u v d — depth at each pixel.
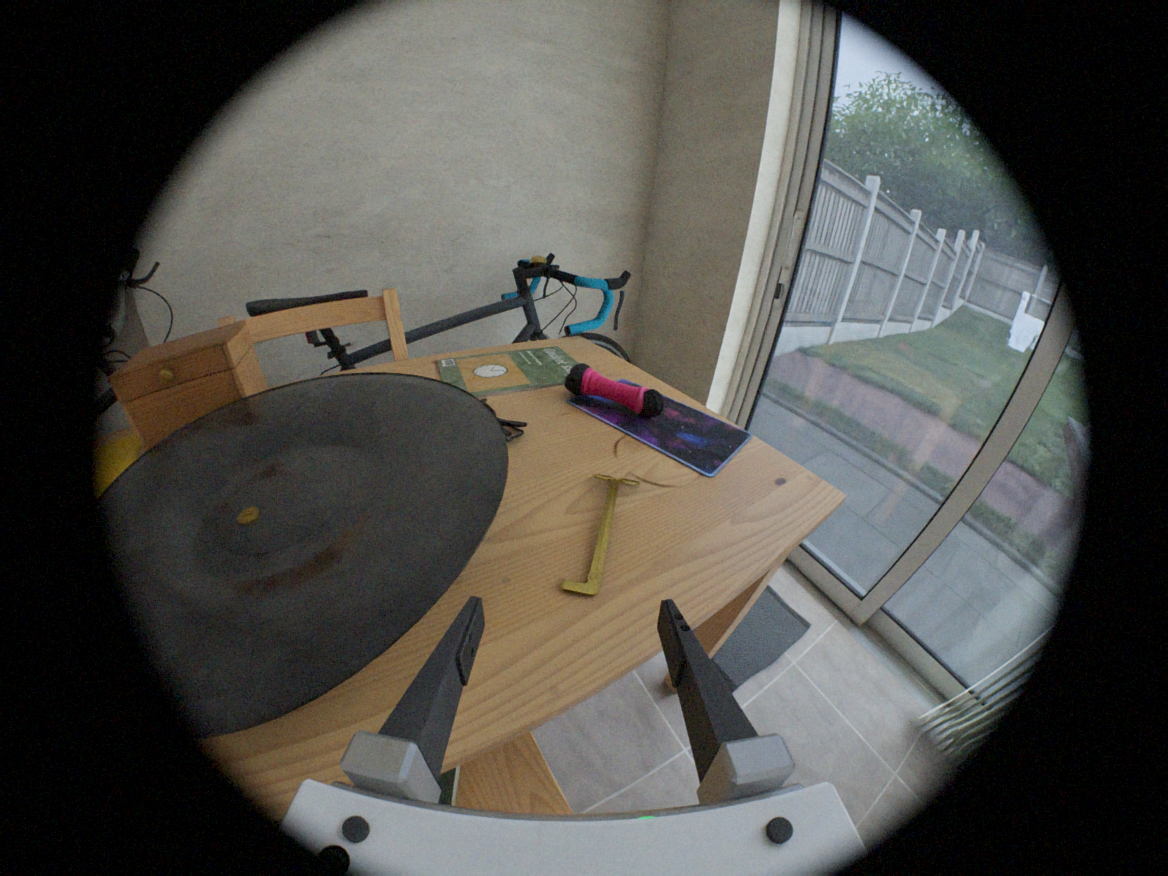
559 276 0.900
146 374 0.292
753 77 0.708
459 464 0.321
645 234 1.330
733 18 0.655
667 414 0.562
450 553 0.225
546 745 0.680
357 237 0.877
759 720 0.733
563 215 1.144
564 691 0.211
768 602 1.043
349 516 0.285
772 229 0.948
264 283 0.798
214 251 0.670
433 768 0.075
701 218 1.063
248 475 0.311
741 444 0.499
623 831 0.051
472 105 0.812
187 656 0.130
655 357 1.478
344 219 0.831
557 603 0.271
